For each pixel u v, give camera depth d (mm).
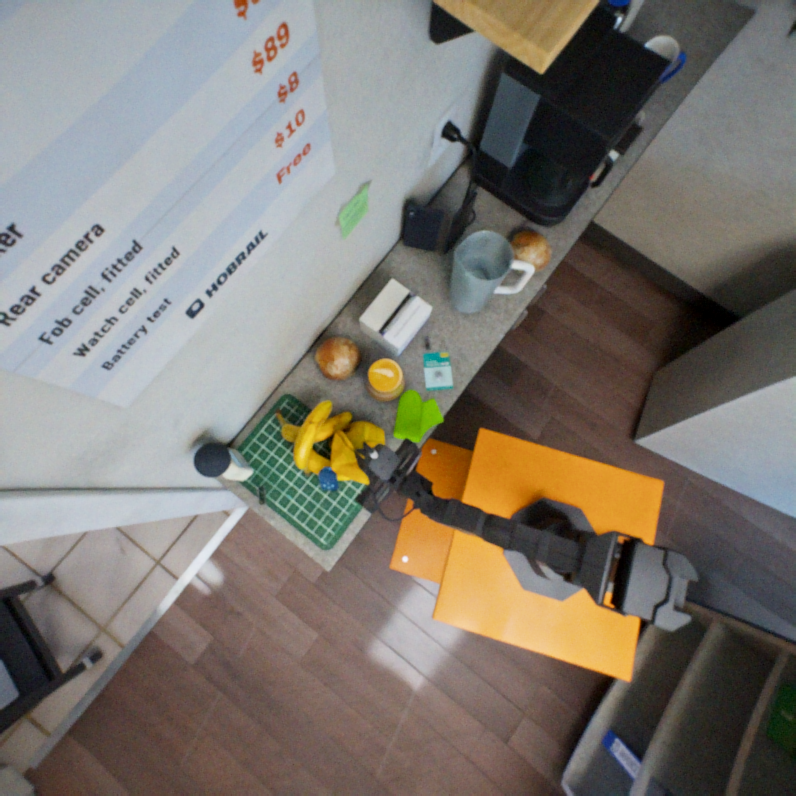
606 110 847
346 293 1056
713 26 1248
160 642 1774
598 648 990
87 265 408
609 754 1642
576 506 1046
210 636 1781
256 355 847
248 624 1791
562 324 2047
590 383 1998
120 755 1707
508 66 844
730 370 1505
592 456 1938
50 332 419
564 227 1142
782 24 1254
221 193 493
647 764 1427
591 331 2043
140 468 747
